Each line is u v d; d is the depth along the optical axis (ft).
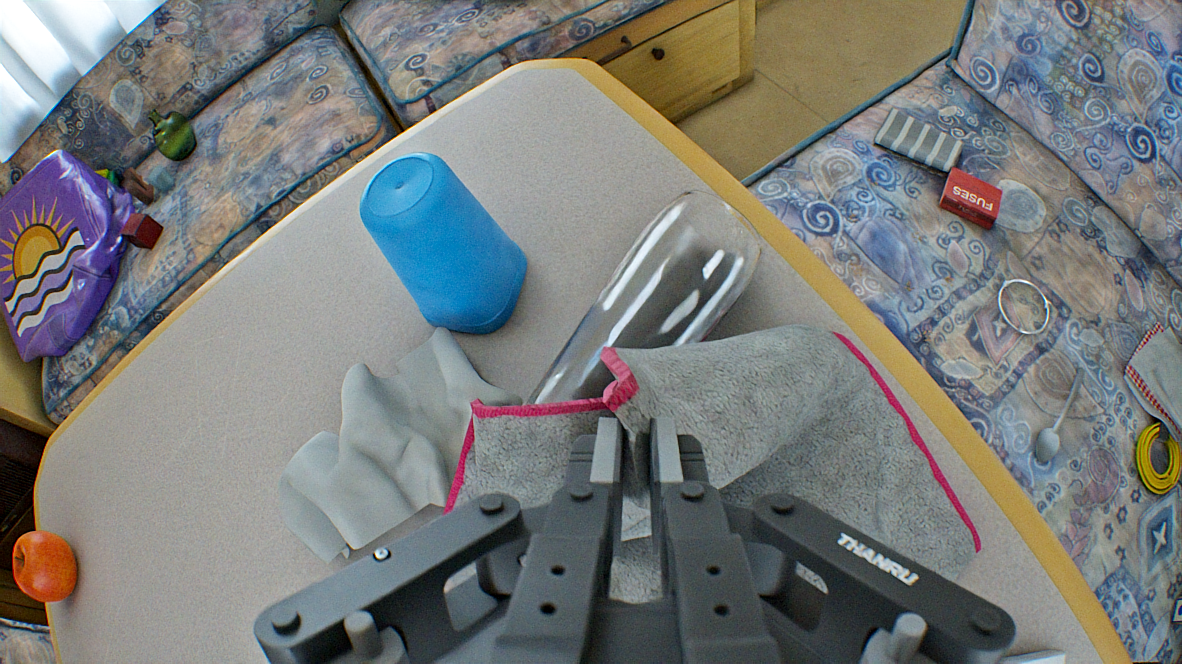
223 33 3.001
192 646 0.865
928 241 1.858
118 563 0.986
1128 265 1.559
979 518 0.711
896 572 0.261
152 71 2.854
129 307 2.599
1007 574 0.659
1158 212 1.413
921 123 1.995
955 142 1.915
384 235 0.792
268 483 0.998
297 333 1.147
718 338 0.942
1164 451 1.257
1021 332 1.586
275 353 1.137
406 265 0.863
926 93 2.155
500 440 0.707
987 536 0.695
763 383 0.634
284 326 1.165
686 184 1.098
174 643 0.873
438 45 2.857
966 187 1.794
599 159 1.174
